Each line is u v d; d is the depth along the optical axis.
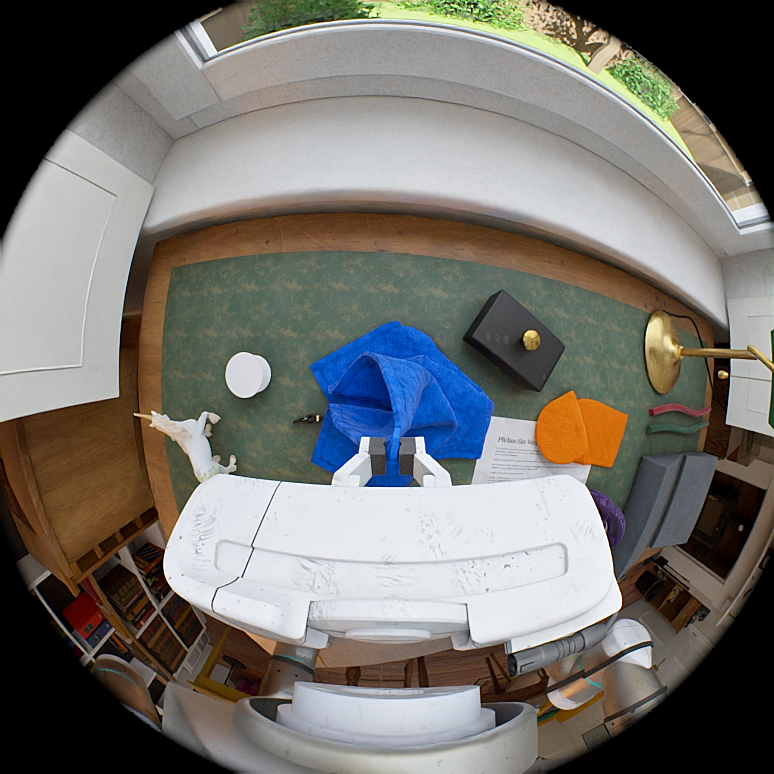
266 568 0.082
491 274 0.318
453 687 0.053
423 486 0.129
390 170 0.237
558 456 0.320
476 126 0.229
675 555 1.077
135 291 0.604
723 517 0.678
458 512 0.105
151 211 0.227
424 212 0.327
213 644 1.265
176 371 0.320
